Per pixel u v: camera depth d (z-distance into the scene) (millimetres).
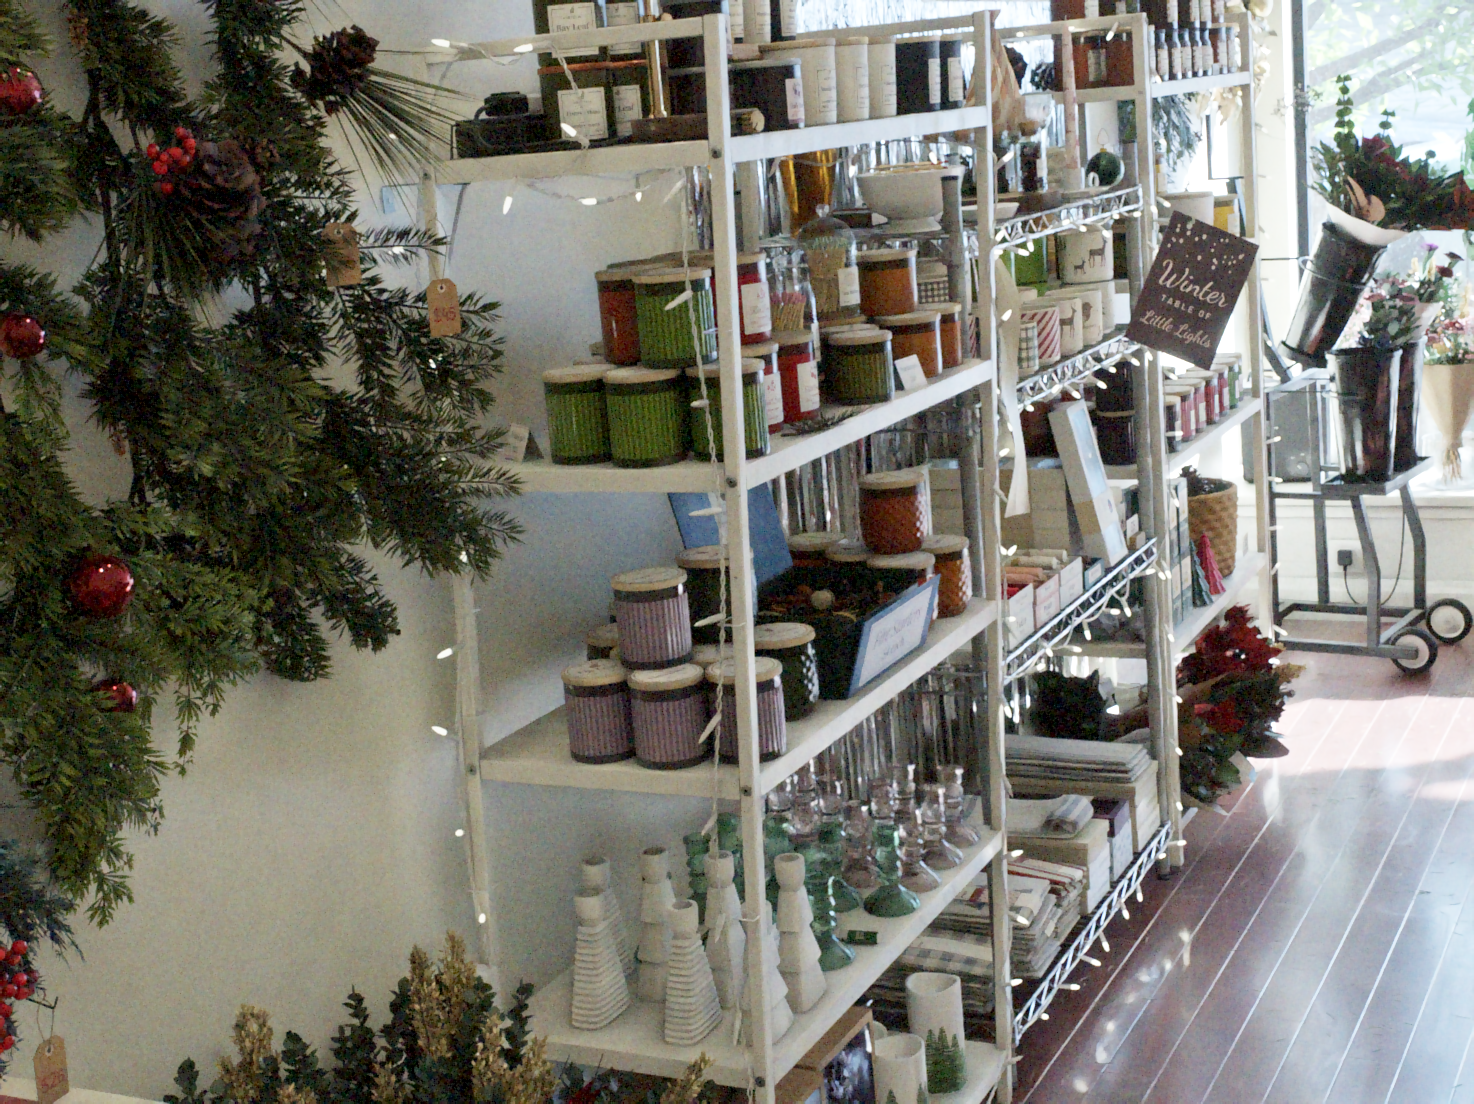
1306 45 5829
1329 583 5438
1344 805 4118
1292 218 5853
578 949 2418
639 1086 2468
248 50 1983
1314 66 10158
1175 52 3754
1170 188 5193
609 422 2210
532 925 2621
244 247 1829
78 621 1751
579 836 2718
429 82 2207
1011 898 3214
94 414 1891
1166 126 4735
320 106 2081
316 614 2227
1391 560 5363
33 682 1712
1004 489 3527
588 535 2725
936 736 3804
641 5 2292
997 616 2868
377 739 2327
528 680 2602
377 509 2051
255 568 1926
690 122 2107
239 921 2126
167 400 1903
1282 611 5323
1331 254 4894
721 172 2072
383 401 2096
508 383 2550
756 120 2115
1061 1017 3306
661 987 2470
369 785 2316
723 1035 2367
